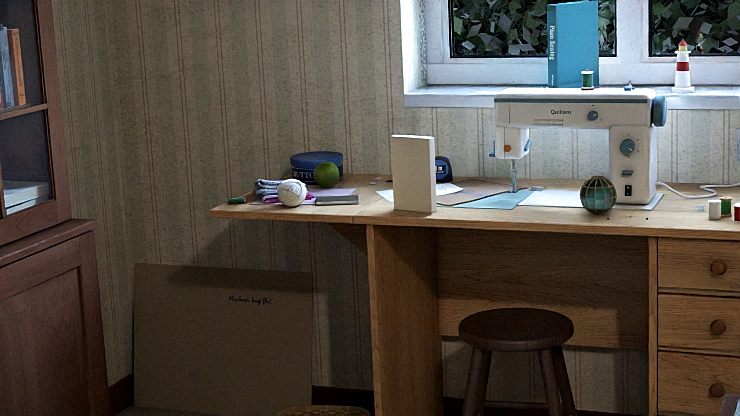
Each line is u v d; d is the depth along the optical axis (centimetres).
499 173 364.3
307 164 363.1
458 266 369.4
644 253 349.2
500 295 366.7
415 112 369.5
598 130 351.6
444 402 383.5
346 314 391.0
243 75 386.6
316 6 373.6
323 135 381.3
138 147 405.0
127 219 412.0
